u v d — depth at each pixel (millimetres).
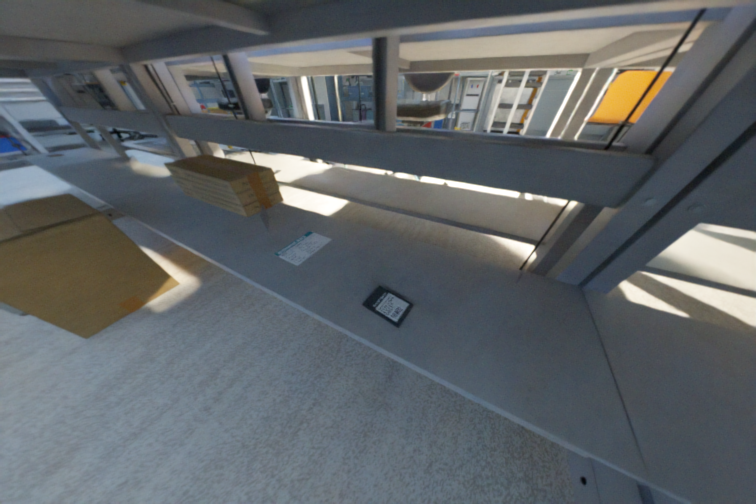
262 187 750
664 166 307
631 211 357
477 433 480
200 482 412
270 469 429
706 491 228
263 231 663
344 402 527
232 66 614
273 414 505
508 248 1060
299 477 421
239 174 686
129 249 678
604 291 464
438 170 481
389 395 541
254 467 431
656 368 336
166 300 779
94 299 639
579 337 380
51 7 377
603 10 259
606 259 438
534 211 789
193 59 752
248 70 654
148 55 673
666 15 296
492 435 477
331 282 488
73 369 577
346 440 468
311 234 649
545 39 613
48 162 1305
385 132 496
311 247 595
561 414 287
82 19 444
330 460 442
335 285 480
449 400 532
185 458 439
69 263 574
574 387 314
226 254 568
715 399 299
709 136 271
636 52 502
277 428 484
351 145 546
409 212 791
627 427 275
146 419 491
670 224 344
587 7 256
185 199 856
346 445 462
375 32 371
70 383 548
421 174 506
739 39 248
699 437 265
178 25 498
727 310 755
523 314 420
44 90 1405
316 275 506
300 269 522
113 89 1073
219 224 696
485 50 785
